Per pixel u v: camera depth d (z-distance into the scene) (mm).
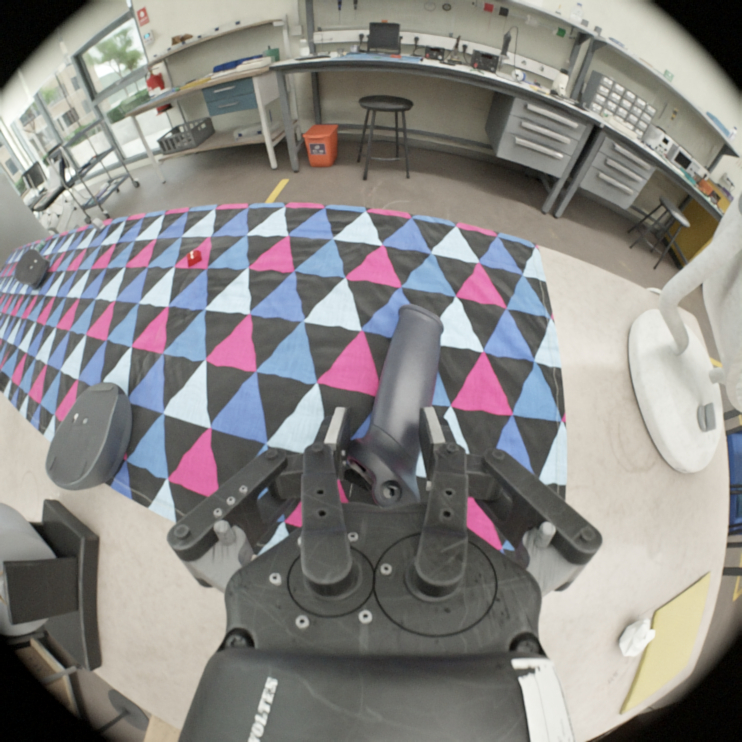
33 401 179
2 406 169
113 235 291
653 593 115
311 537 60
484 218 1380
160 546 145
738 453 666
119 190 1692
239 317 225
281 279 242
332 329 221
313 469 97
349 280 242
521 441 186
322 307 230
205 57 1010
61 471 110
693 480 159
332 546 57
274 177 1534
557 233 1387
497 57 788
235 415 190
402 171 1566
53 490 144
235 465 175
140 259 262
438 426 126
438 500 74
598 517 158
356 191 1443
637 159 814
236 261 253
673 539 136
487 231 278
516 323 229
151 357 208
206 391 197
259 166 1620
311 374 205
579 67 771
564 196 1300
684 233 1281
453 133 1581
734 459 656
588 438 186
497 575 52
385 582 54
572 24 459
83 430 138
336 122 1640
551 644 115
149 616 116
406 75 1223
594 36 490
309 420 191
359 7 771
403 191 1455
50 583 70
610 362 217
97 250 280
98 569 124
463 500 73
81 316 228
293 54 1104
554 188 1271
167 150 1444
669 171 746
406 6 738
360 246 261
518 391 202
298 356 211
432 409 143
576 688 85
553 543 62
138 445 175
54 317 229
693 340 194
